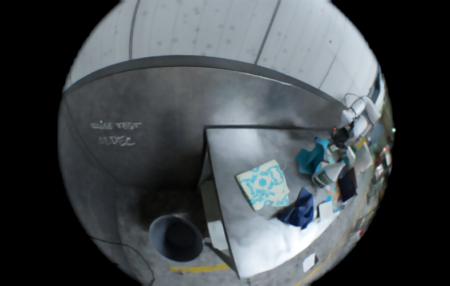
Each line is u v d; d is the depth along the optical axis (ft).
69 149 0.816
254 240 1.060
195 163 2.744
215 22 0.827
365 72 1.254
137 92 1.182
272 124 2.231
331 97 1.923
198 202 3.820
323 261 1.992
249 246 1.003
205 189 3.292
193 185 3.902
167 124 1.704
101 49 0.522
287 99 1.804
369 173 8.305
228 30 0.917
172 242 2.673
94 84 0.783
